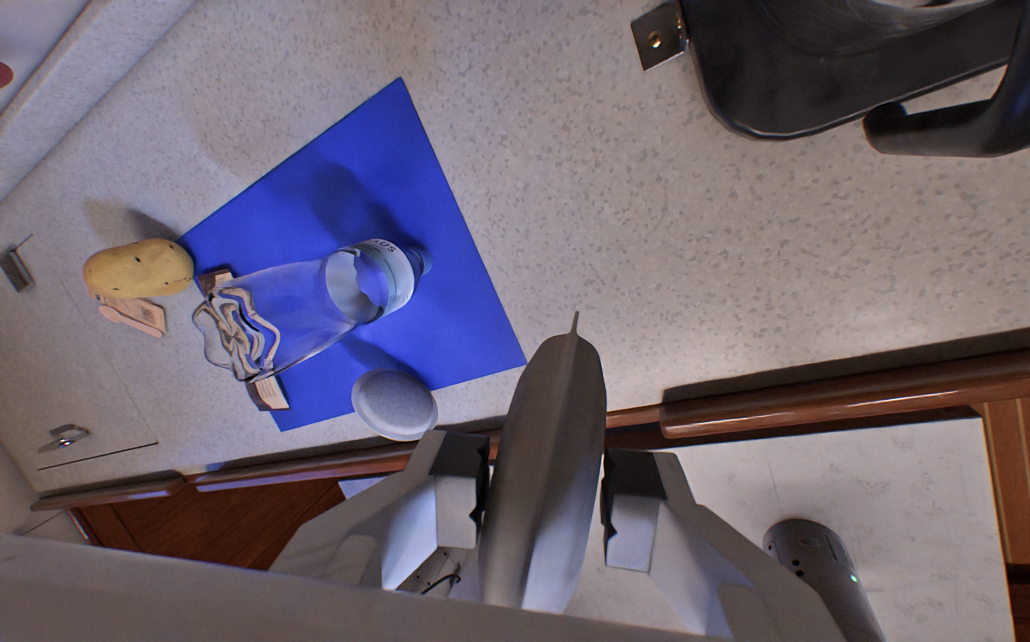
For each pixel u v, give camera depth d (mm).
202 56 430
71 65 429
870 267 293
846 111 245
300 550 65
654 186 324
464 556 797
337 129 401
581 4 302
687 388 366
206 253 519
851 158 278
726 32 253
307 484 1572
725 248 321
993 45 217
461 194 381
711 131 300
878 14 164
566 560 80
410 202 399
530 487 80
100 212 569
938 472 481
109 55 436
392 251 338
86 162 546
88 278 450
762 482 557
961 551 499
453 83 352
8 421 909
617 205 338
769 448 539
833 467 519
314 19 376
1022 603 1023
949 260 277
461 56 342
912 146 171
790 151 288
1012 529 1105
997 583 497
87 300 649
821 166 284
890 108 205
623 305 362
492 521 85
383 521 75
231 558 1299
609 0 296
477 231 387
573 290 373
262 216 468
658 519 79
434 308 428
